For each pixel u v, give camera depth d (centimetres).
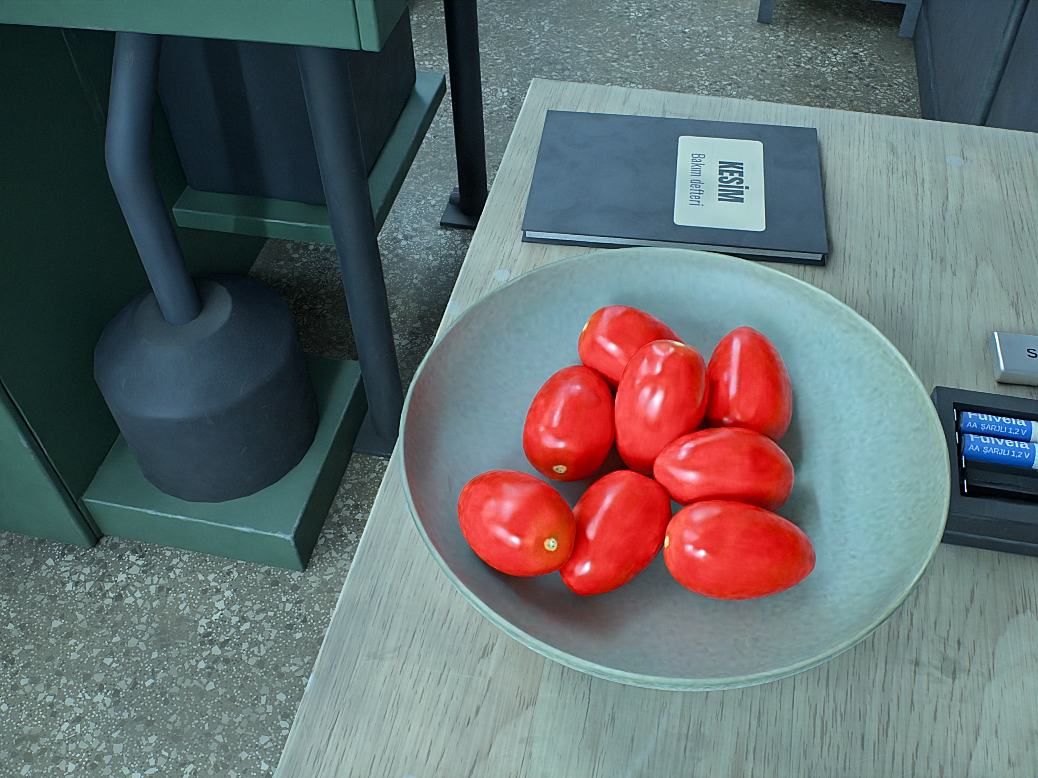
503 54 252.3
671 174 73.6
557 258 69.7
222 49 145.8
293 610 151.0
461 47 179.5
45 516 153.6
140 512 152.0
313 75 118.3
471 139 194.5
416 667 50.0
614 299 59.6
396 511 56.2
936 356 62.9
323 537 159.5
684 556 46.0
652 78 243.5
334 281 198.5
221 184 166.1
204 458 144.0
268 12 94.6
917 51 245.6
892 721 47.5
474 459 53.4
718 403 52.7
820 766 46.2
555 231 69.7
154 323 140.7
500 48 254.2
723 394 52.7
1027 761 46.0
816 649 44.0
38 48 127.8
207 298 143.8
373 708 48.7
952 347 63.3
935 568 52.9
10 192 127.0
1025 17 161.1
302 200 165.2
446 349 55.0
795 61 247.4
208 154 161.7
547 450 51.1
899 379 53.0
